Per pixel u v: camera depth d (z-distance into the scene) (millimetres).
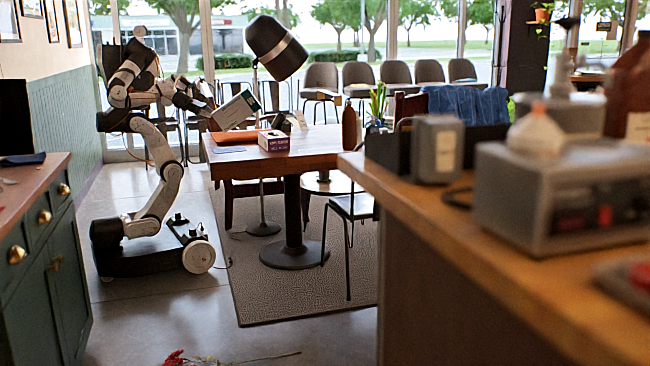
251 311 2594
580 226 646
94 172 5174
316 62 6103
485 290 693
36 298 1607
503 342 662
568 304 550
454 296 780
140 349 2306
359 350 2274
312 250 3244
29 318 1521
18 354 1377
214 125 3452
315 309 2602
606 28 7202
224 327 2475
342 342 2336
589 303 551
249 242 3471
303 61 3340
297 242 3190
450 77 6471
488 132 1089
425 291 879
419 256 889
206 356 2249
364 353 2252
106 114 2796
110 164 5783
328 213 4009
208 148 2852
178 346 2326
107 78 2714
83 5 5353
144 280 2973
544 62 6913
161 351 2290
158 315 2592
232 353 2268
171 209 4210
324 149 2769
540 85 6991
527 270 632
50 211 1864
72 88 4485
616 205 656
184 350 2295
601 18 7137
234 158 2603
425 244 862
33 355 1522
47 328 1689
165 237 3162
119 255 2908
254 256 3247
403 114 3337
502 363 668
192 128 5558
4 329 1312
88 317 2288
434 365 870
